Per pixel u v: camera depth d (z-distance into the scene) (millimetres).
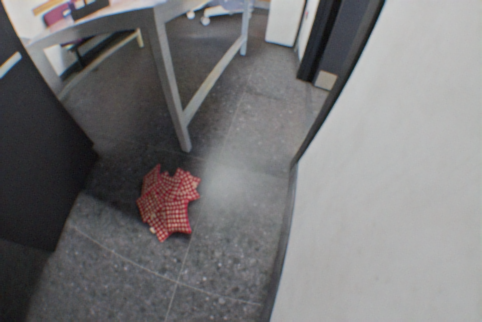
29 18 623
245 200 825
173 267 659
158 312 552
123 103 1146
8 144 338
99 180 837
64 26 389
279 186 865
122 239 698
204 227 755
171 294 600
